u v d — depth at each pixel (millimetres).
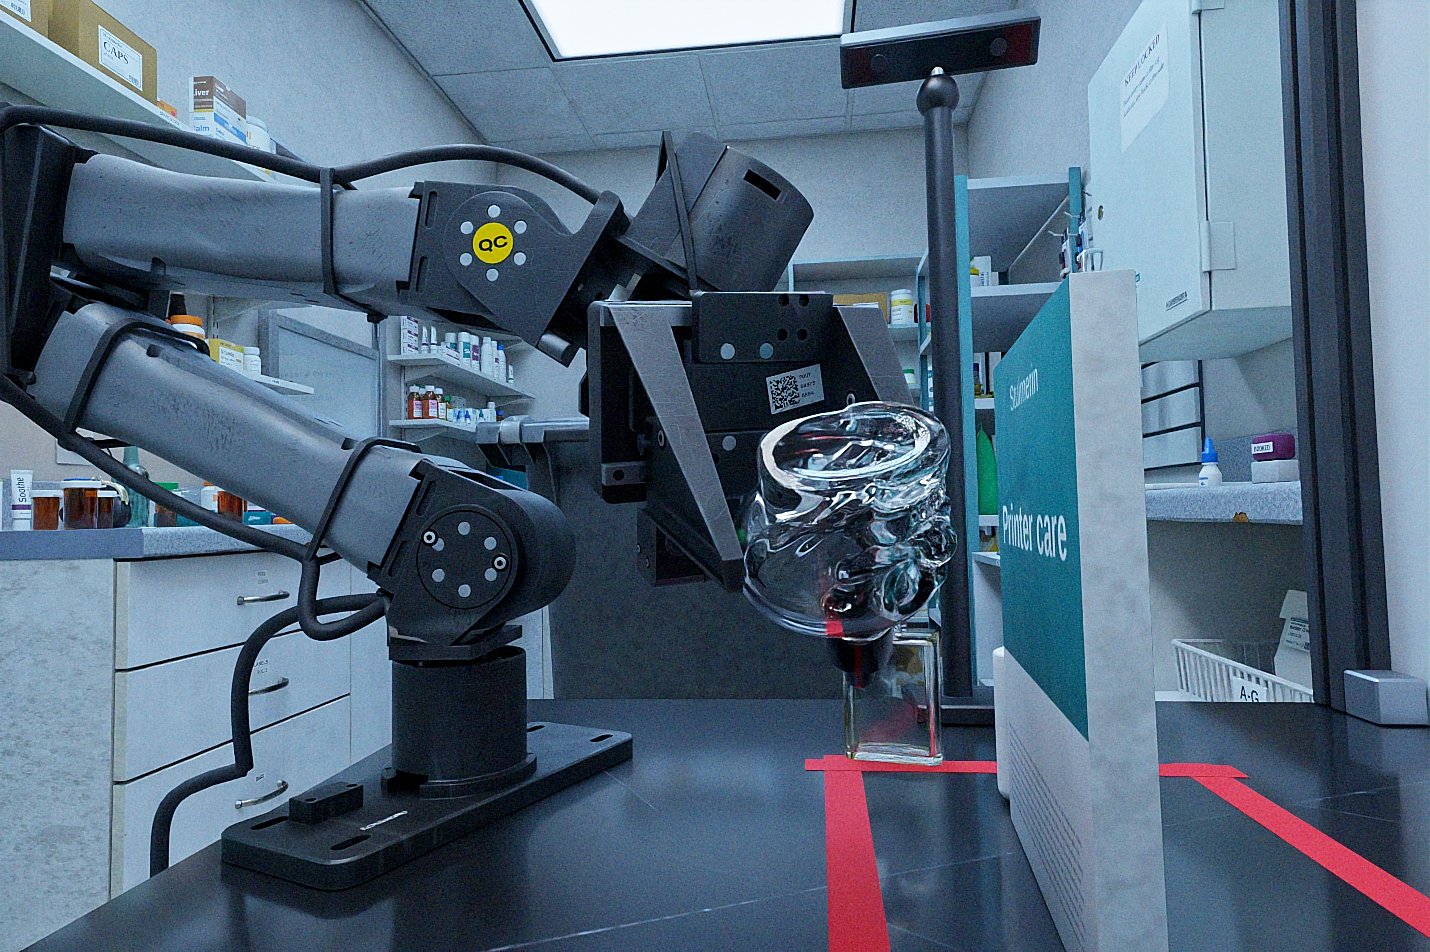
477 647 363
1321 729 479
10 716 1148
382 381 2957
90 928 275
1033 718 284
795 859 313
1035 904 274
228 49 2271
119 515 1475
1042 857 276
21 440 1646
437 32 3119
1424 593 484
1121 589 206
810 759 437
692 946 252
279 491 381
